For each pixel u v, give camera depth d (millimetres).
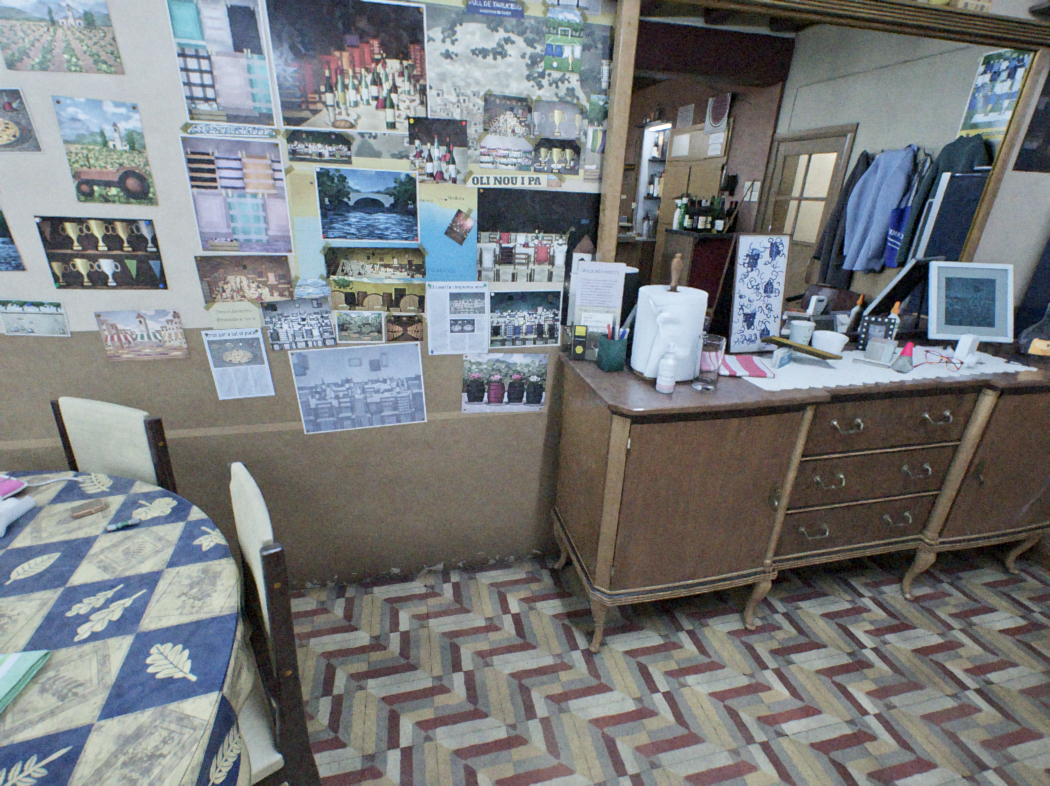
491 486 1909
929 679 1621
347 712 1460
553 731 1427
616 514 1442
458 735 1408
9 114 1187
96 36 1170
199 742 660
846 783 1324
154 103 1242
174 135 1275
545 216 1566
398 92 1349
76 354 1414
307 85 1297
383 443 1737
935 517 1810
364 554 1894
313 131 1339
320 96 1313
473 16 1324
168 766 628
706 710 1500
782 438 1466
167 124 1264
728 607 1880
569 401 1713
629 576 1539
